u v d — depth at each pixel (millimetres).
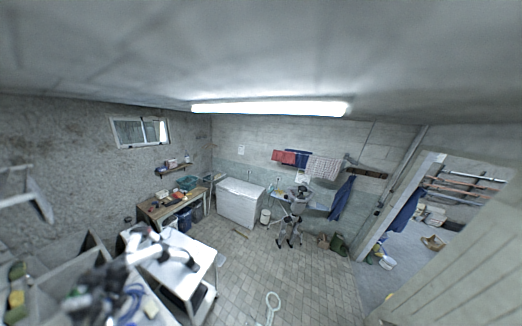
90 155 1401
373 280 1816
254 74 448
